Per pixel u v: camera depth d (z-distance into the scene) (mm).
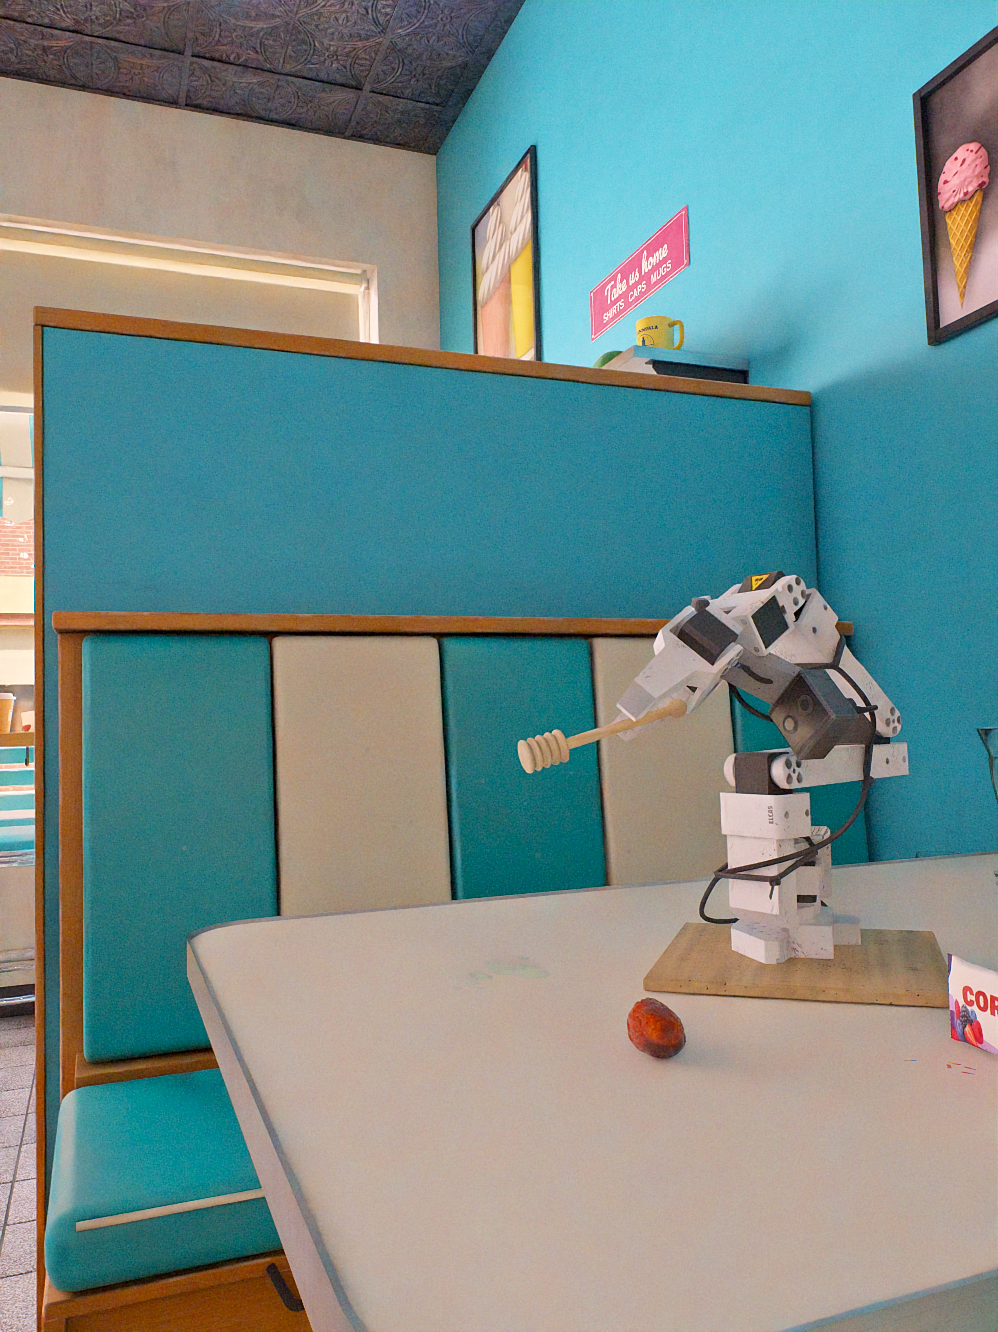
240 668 1436
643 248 2538
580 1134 428
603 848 1596
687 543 1824
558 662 1612
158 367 1515
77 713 1398
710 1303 302
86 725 1356
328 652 1484
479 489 1687
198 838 1383
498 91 3458
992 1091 465
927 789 1681
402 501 1638
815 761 689
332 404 1606
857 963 672
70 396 1469
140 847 1355
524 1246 338
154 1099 1207
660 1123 438
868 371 1804
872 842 1801
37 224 3598
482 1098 473
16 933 3406
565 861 1567
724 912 906
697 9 2310
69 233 3669
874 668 1794
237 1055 535
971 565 1593
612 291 2693
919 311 1691
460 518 1672
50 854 1426
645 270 2530
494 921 893
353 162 3979
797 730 652
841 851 1749
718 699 1706
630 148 2604
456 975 705
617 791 1616
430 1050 544
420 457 1654
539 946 789
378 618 1516
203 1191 971
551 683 1602
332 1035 575
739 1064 509
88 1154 1054
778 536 1895
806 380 1962
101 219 3632
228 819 1400
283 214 3868
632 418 1798
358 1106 467
